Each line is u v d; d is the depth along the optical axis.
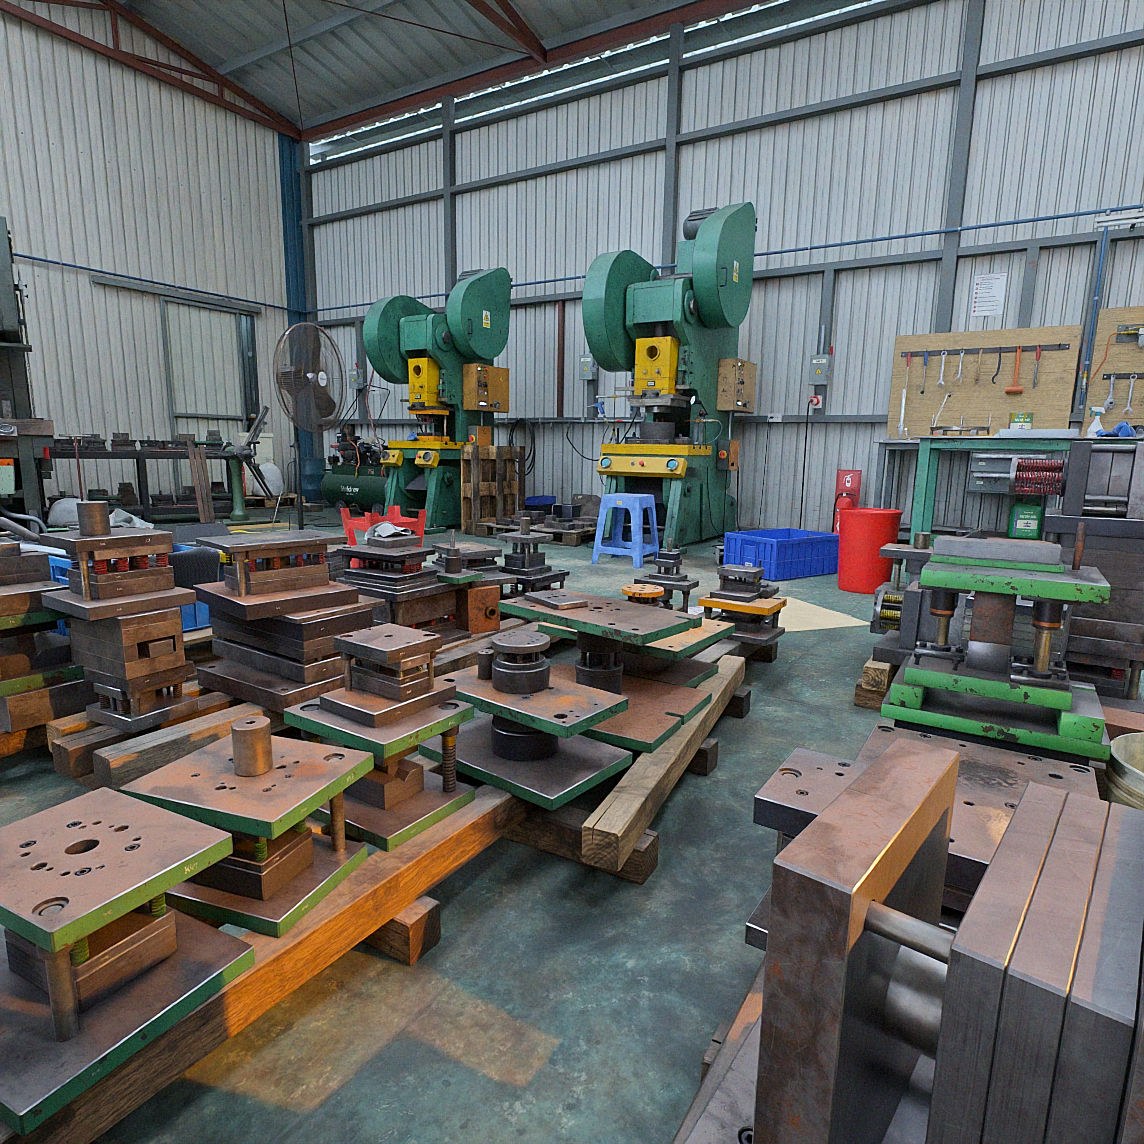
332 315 9.214
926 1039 0.441
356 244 8.818
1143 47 4.832
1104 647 1.722
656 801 1.360
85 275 7.162
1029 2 5.098
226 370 8.504
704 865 1.325
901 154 5.644
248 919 0.917
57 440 6.376
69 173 6.954
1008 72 5.194
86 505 1.537
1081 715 1.109
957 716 1.205
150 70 7.353
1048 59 5.014
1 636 1.592
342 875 1.024
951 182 5.413
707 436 5.781
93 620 1.546
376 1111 0.825
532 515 6.056
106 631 1.521
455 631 2.352
